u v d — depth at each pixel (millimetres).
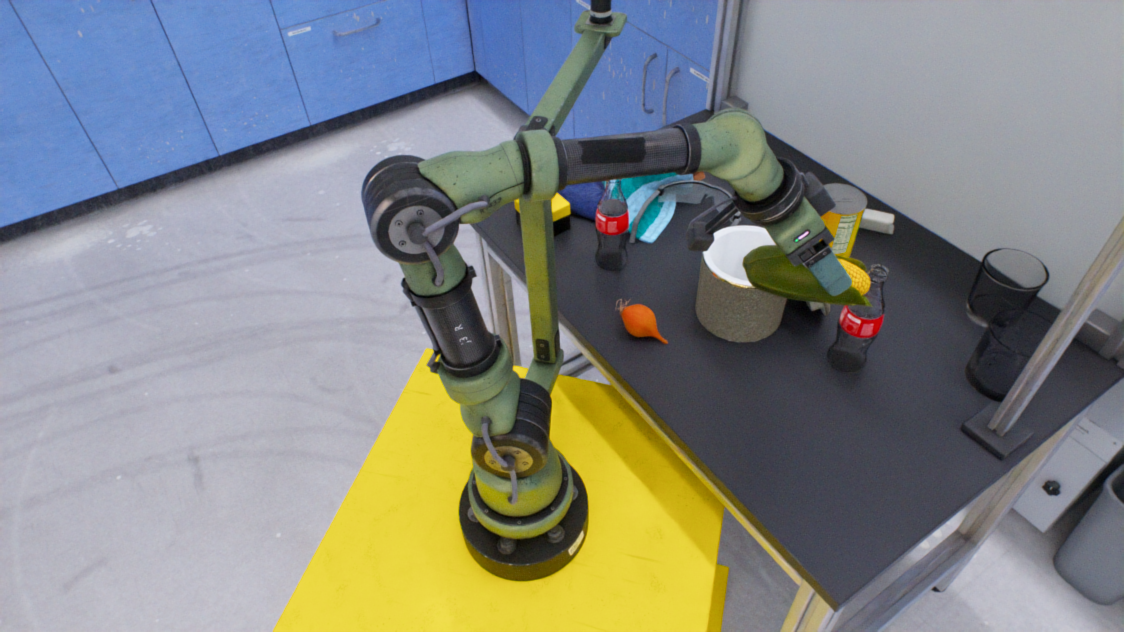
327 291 2228
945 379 1016
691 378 1029
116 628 1547
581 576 946
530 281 962
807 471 922
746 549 1624
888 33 1141
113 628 1547
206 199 2564
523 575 931
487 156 629
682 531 985
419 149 2740
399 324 2125
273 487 1766
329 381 1986
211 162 2635
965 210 1160
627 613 912
